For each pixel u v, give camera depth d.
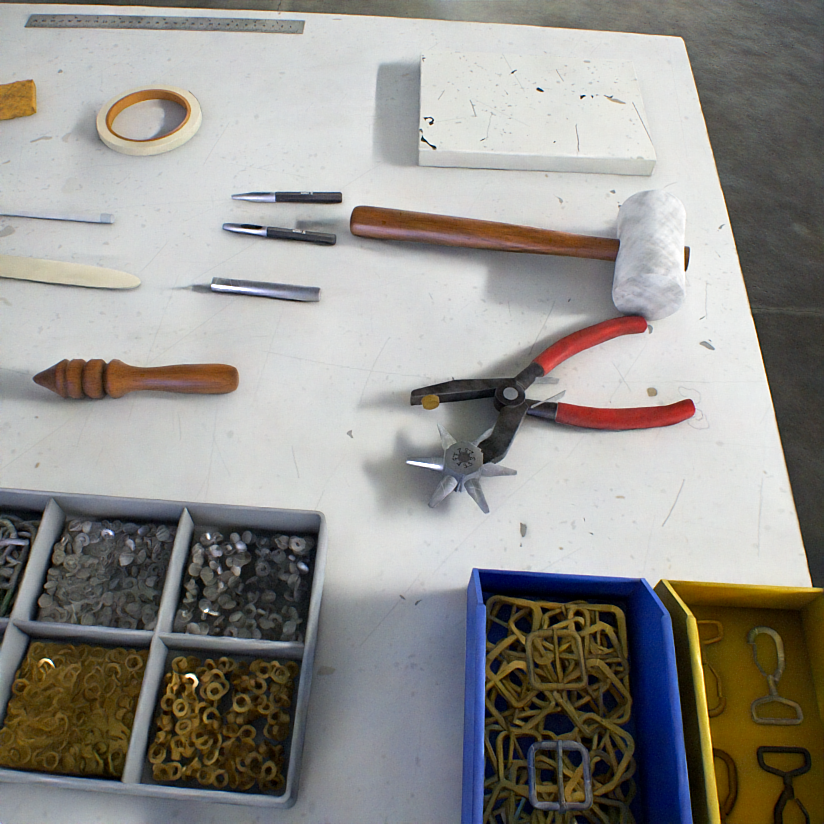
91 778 0.435
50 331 0.613
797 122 2.007
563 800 0.418
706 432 0.577
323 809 0.434
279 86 0.791
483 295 0.644
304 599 0.496
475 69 0.782
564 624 0.478
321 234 0.664
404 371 0.600
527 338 0.621
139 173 0.715
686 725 0.412
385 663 0.480
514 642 0.481
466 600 0.503
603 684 0.463
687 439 0.573
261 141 0.743
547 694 0.456
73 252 0.660
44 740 0.440
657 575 0.515
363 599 0.502
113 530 0.509
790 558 0.523
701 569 0.518
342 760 0.448
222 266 0.654
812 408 1.512
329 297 0.639
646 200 0.635
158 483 0.543
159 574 0.494
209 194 0.702
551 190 0.716
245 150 0.736
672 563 0.520
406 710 0.465
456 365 0.604
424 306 0.636
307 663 0.445
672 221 0.623
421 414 0.579
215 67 0.807
